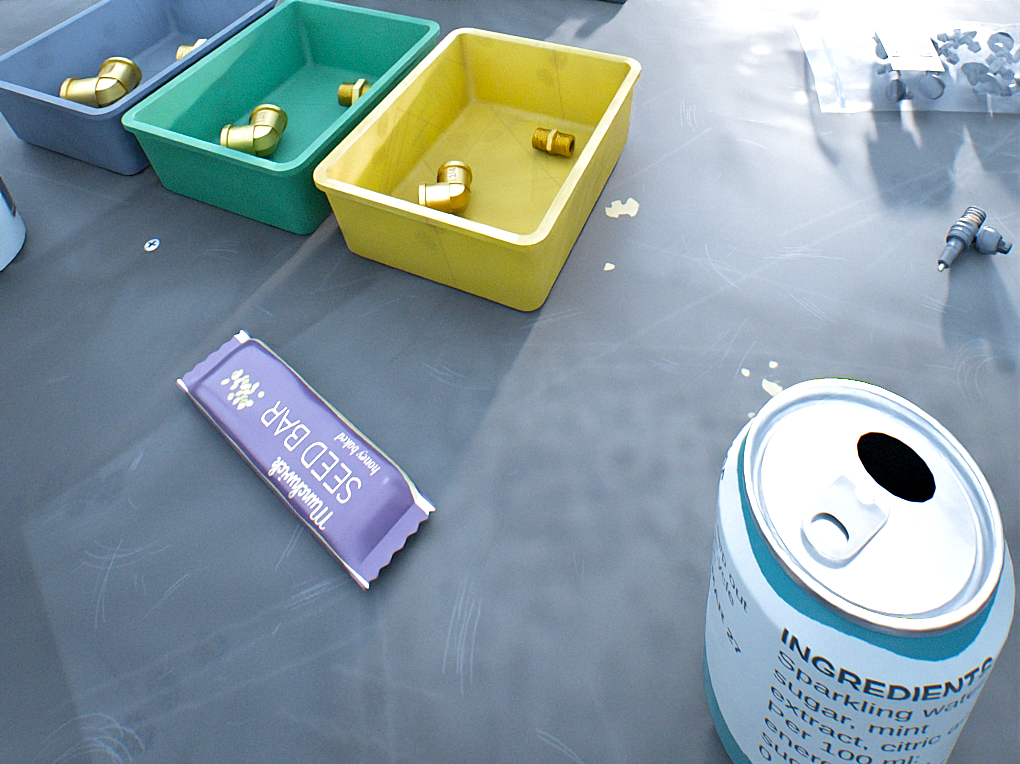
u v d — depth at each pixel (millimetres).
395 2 653
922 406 317
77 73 551
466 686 247
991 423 309
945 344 341
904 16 580
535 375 341
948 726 173
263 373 332
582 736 234
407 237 375
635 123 490
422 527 289
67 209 455
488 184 445
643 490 295
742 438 204
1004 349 337
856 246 392
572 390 333
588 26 598
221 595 274
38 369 360
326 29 548
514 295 363
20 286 405
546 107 491
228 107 503
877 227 402
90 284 403
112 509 302
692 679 244
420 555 281
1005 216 403
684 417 319
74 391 349
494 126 492
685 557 274
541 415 324
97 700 250
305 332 368
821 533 178
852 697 166
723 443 309
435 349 355
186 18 610
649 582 268
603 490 296
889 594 167
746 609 182
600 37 583
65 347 370
